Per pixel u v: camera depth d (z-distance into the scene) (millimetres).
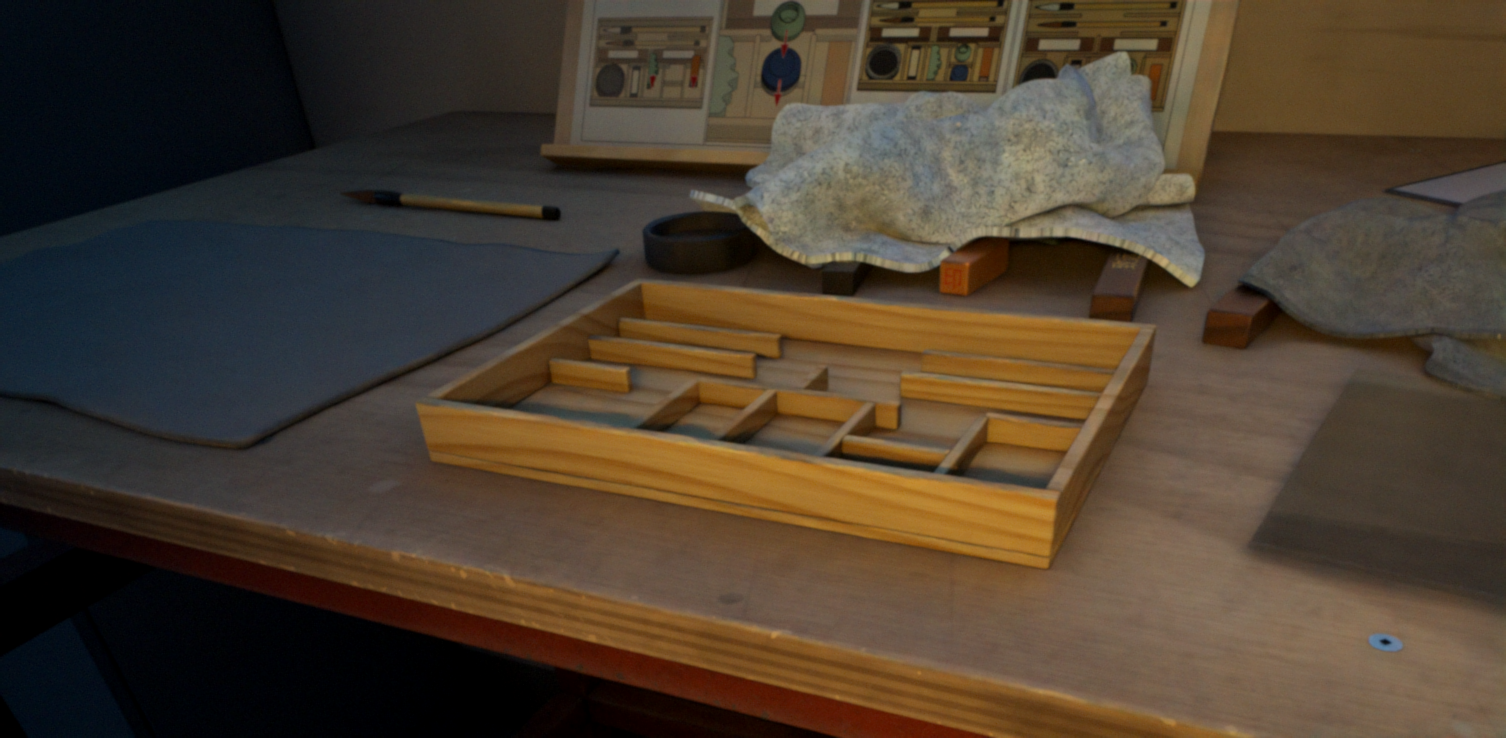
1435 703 246
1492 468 335
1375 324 424
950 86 656
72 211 920
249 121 1047
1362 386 391
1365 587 285
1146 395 394
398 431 402
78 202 922
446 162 809
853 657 275
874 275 528
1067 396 367
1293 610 278
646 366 432
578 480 354
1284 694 251
